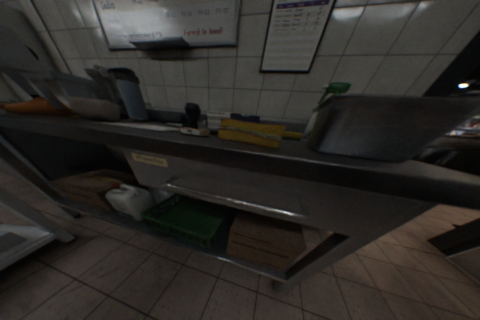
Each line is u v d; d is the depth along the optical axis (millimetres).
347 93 538
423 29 404
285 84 577
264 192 215
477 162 2242
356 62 481
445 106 133
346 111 162
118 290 541
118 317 470
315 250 358
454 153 2257
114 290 541
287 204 216
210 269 653
